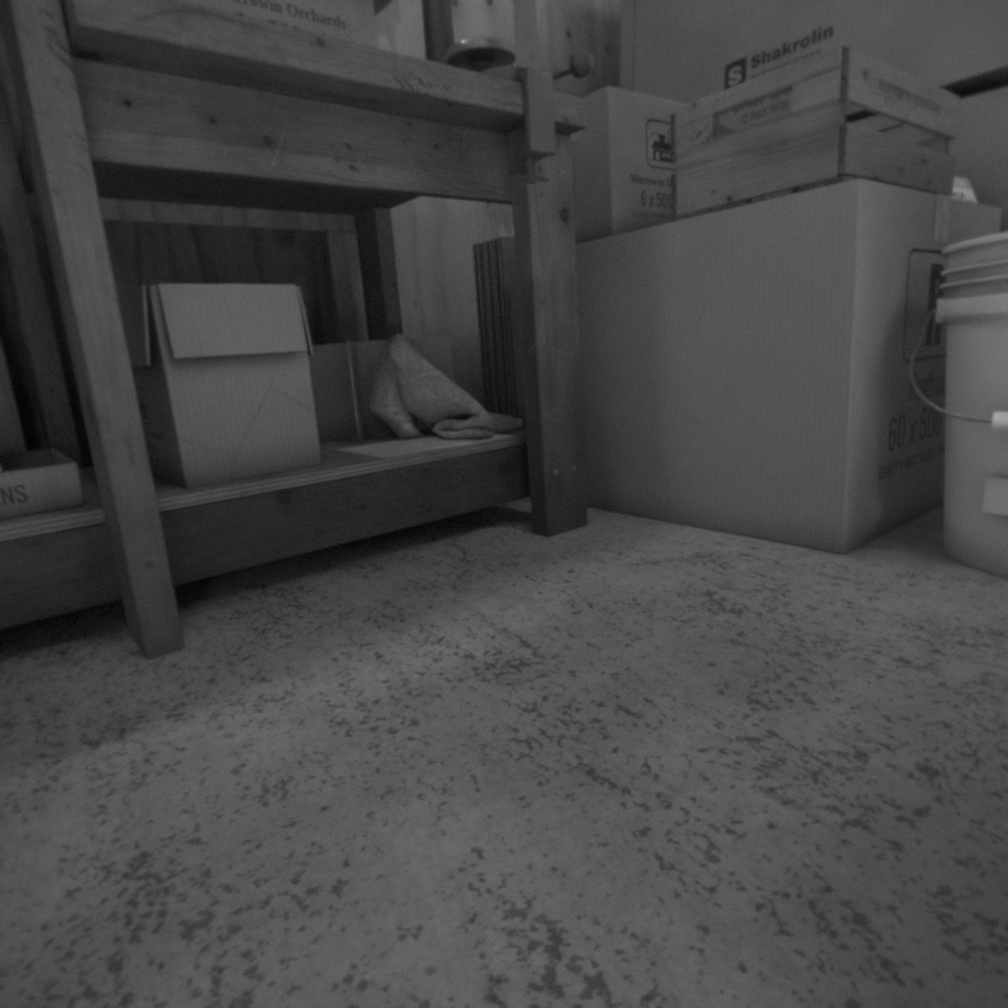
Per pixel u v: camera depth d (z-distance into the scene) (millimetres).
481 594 819
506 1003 304
